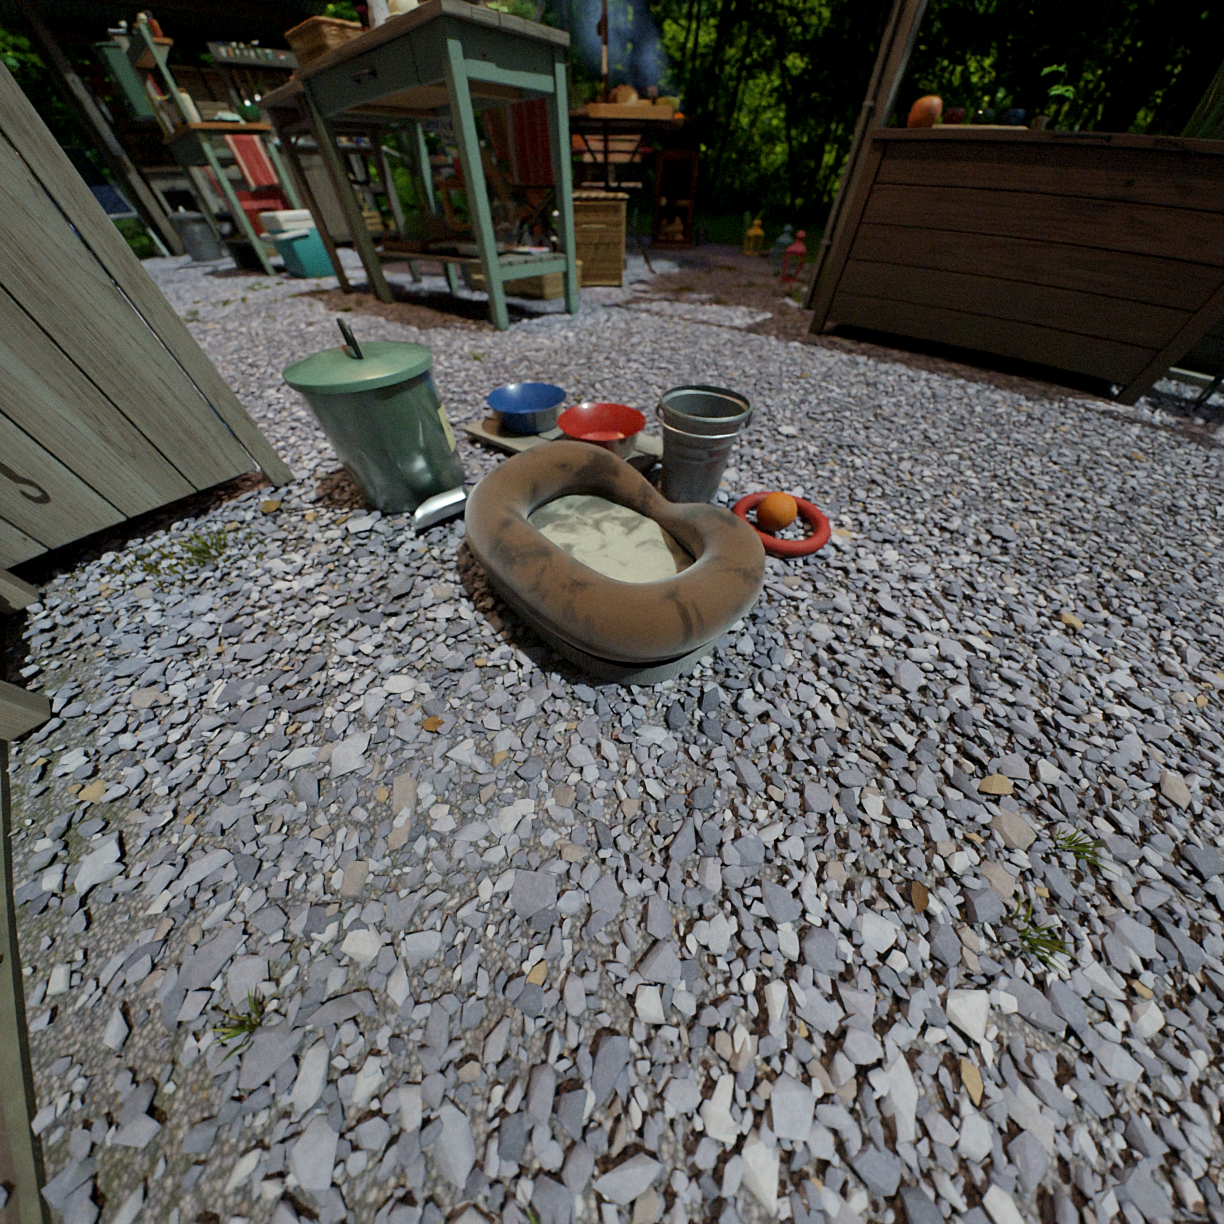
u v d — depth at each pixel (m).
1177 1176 0.192
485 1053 0.237
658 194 3.460
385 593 0.514
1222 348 1.176
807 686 0.418
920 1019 0.243
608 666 0.392
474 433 0.782
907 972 0.264
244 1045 0.229
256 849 0.309
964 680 0.421
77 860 0.308
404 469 0.574
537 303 1.836
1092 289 0.950
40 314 0.409
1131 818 0.321
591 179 4.315
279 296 2.095
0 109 0.321
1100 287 0.938
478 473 0.715
